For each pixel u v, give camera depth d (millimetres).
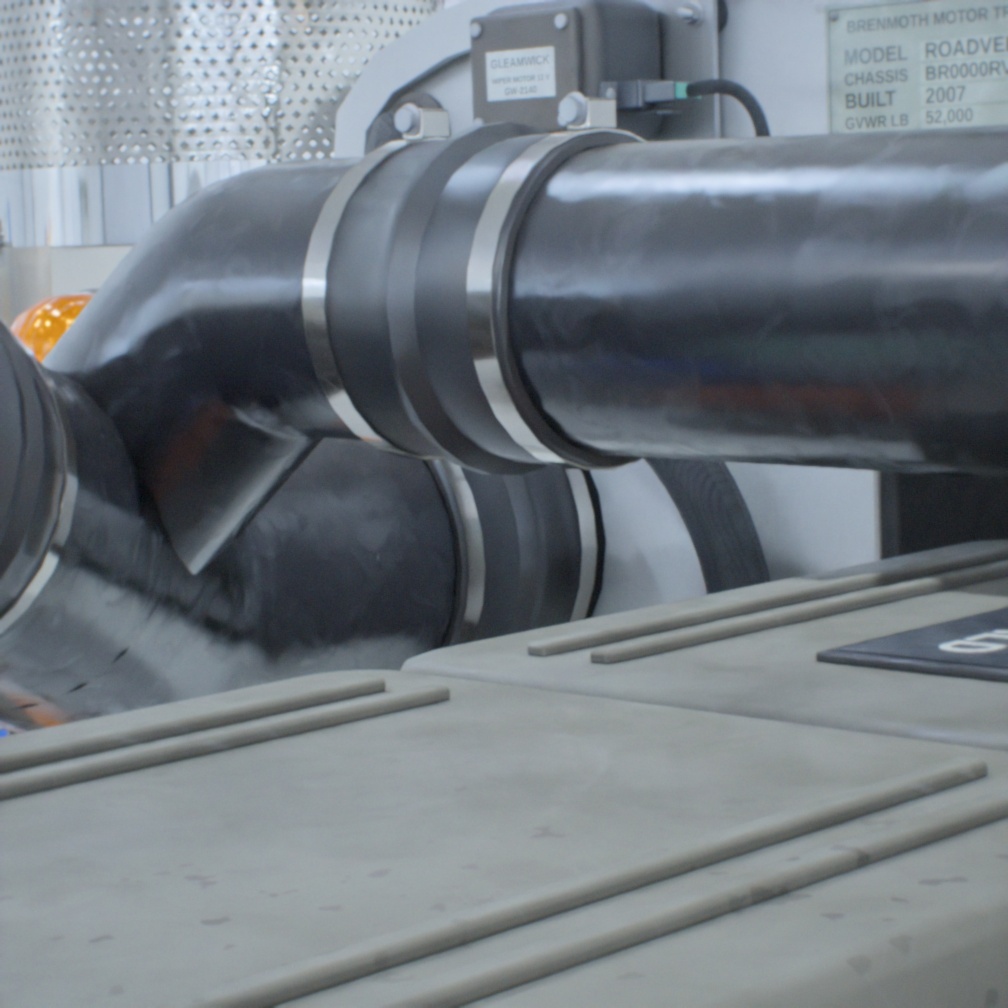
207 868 520
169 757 626
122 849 539
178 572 1217
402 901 490
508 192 1011
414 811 565
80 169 1724
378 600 1398
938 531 1413
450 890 497
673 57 1430
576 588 1510
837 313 896
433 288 1025
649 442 999
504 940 461
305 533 1362
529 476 1477
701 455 997
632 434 1000
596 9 1389
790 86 1398
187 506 1190
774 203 926
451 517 1436
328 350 1071
